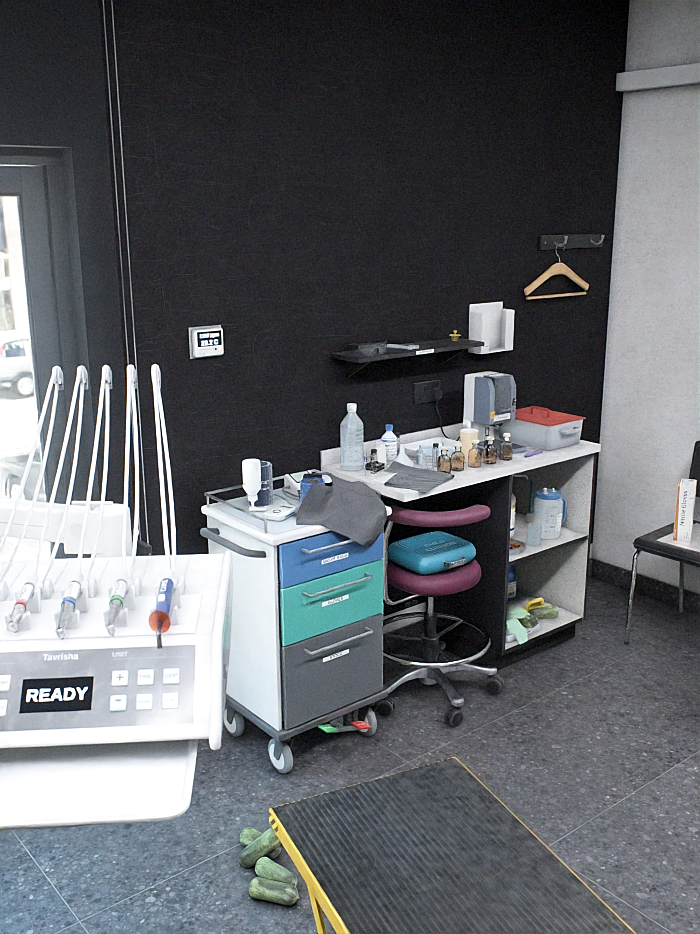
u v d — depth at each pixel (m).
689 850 2.830
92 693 1.408
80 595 1.545
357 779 3.190
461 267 3.885
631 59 4.238
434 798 2.030
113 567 1.744
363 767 3.258
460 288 3.907
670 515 4.493
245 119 3.124
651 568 4.629
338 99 3.337
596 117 4.219
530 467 3.677
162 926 2.542
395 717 3.575
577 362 4.495
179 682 1.424
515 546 3.883
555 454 3.782
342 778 3.196
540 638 3.990
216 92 3.039
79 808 1.284
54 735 1.374
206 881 2.711
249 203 3.199
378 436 3.790
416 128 3.586
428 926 1.669
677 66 4.008
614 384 4.611
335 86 3.318
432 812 1.983
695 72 3.951
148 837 2.902
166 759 1.397
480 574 3.562
